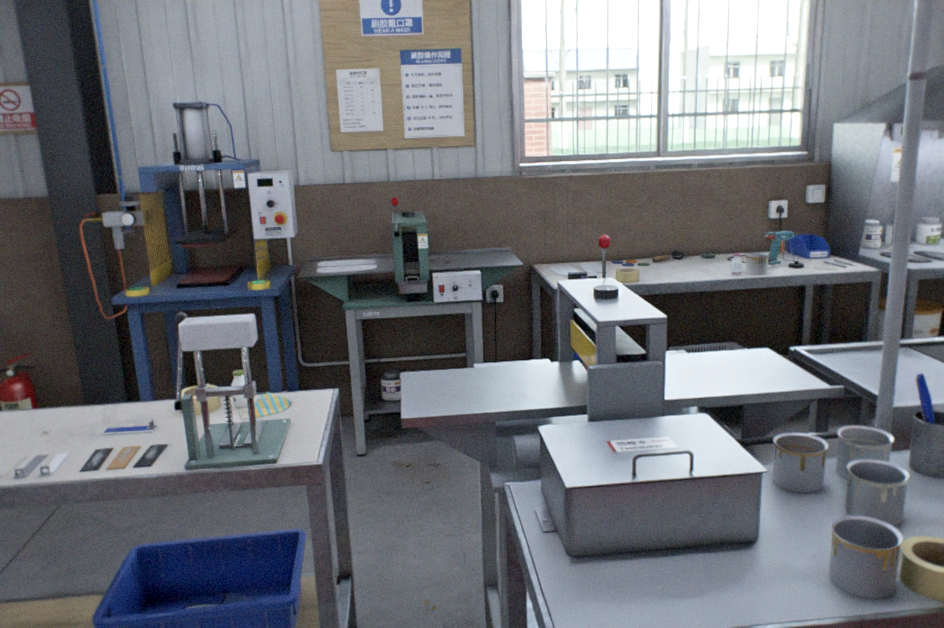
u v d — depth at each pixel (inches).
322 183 152.73
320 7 144.52
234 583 85.97
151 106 145.75
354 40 146.48
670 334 161.63
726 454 53.38
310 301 152.51
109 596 75.21
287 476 66.88
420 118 151.00
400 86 149.27
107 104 145.00
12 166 146.30
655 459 53.03
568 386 73.25
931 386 75.38
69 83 132.40
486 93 151.74
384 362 156.96
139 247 146.83
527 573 50.52
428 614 93.98
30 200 142.90
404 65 148.38
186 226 134.25
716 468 51.34
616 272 134.91
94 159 146.46
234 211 146.98
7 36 141.02
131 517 120.51
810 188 155.75
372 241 150.91
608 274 141.74
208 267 142.07
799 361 87.00
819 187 155.89
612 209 154.10
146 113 146.47
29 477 66.34
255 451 67.80
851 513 54.71
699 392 70.37
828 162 158.99
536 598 47.17
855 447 59.20
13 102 143.11
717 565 49.65
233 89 146.98
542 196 152.10
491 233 152.85
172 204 140.63
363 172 153.01
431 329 156.29
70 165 135.68
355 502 122.56
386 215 149.98
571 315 79.80
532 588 48.63
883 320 148.63
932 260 139.22
